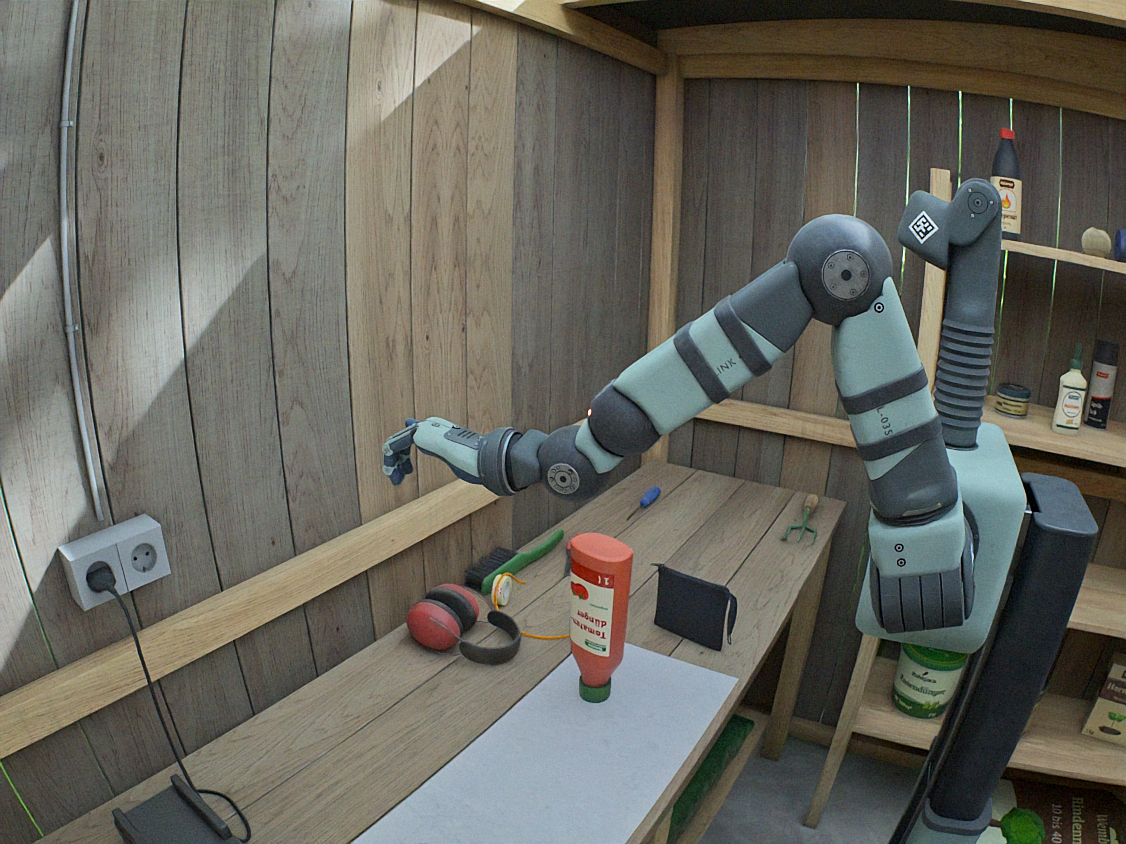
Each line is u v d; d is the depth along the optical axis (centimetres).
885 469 54.1
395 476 71.4
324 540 105.9
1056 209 133.8
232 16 72.3
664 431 59.1
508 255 134.9
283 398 94.8
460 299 125.1
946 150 145.5
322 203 94.0
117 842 62.0
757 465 193.7
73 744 67.2
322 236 95.4
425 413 122.4
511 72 124.0
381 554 113.1
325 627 108.4
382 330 109.8
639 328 190.6
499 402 141.1
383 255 106.8
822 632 194.0
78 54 55.9
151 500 77.6
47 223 58.9
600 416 60.0
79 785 67.4
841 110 157.0
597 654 96.9
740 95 169.8
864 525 180.4
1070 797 144.3
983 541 62.9
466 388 131.8
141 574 72.5
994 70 130.0
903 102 147.8
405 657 110.4
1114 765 120.4
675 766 87.7
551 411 158.8
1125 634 112.6
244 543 92.1
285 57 81.6
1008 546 61.8
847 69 149.9
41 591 63.8
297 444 98.5
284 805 75.5
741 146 173.6
